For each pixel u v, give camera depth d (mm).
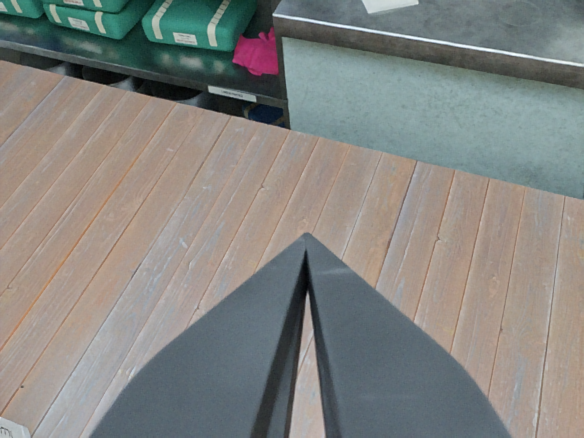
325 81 846
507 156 829
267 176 705
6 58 1858
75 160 754
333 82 841
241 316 86
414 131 862
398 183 679
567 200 642
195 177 716
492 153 836
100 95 833
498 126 787
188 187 706
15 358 584
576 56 643
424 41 690
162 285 622
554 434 492
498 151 828
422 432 59
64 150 768
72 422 538
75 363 575
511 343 546
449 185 670
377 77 798
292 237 645
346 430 60
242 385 69
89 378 563
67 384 562
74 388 559
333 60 804
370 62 780
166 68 1290
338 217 657
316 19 733
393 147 914
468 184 669
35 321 609
